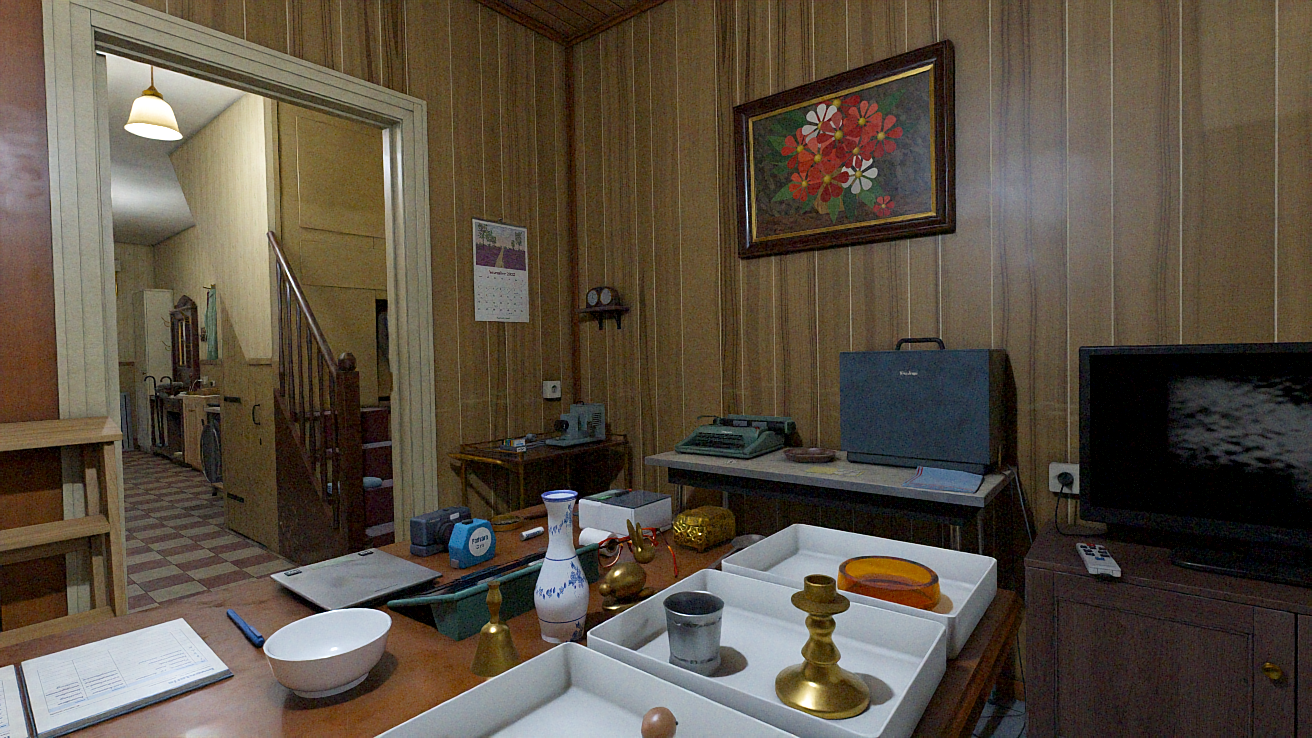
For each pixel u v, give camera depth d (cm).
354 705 59.6
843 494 180.5
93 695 61.0
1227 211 158.6
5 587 156.3
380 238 398.1
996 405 179.7
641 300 284.5
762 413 246.2
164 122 294.7
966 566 85.3
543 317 297.1
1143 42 168.1
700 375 264.7
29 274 159.8
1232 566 139.7
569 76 309.1
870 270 217.1
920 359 184.7
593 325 304.6
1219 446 144.4
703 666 63.0
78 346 166.2
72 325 165.3
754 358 247.7
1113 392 156.6
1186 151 163.2
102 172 182.6
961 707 58.5
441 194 254.1
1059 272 181.9
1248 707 128.6
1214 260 160.4
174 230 729.1
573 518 126.3
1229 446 143.2
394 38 238.3
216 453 536.4
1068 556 153.8
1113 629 142.8
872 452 195.3
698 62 260.4
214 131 398.3
